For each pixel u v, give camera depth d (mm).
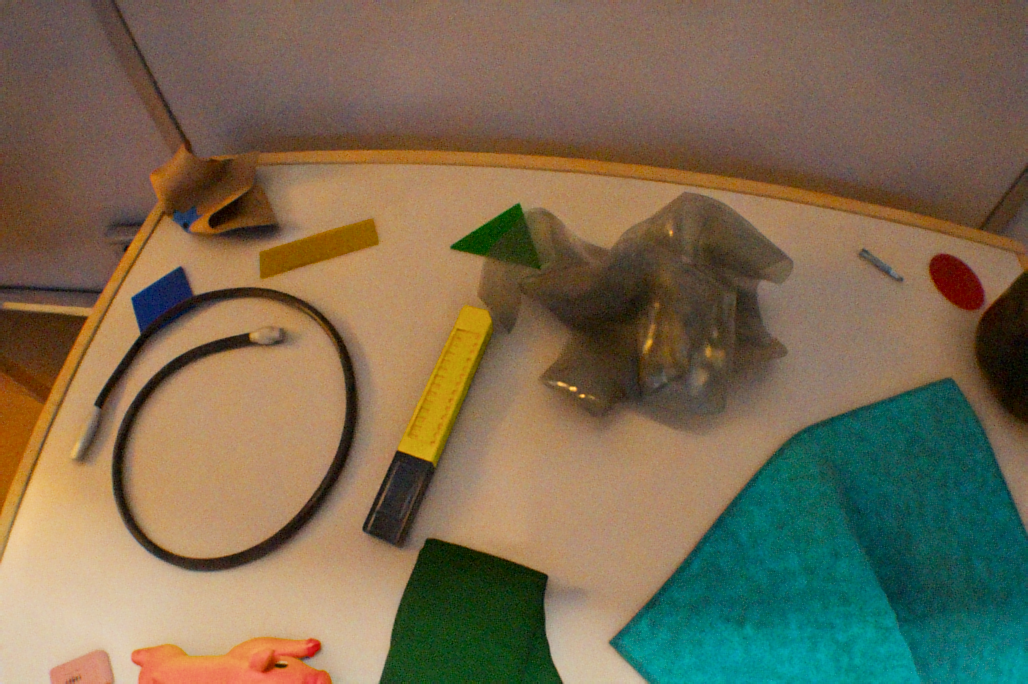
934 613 263
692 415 353
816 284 404
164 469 353
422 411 352
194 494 343
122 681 276
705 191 463
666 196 460
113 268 897
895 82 385
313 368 389
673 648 276
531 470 342
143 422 374
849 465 321
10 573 311
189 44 470
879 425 333
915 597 271
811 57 394
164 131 579
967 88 358
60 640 288
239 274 443
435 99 520
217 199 485
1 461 925
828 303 394
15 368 743
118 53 470
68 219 769
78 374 402
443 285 421
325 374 386
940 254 417
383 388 378
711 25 395
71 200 722
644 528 318
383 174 495
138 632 294
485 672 273
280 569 316
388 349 394
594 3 401
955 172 444
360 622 298
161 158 630
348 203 477
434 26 443
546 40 442
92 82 512
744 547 302
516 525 324
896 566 283
